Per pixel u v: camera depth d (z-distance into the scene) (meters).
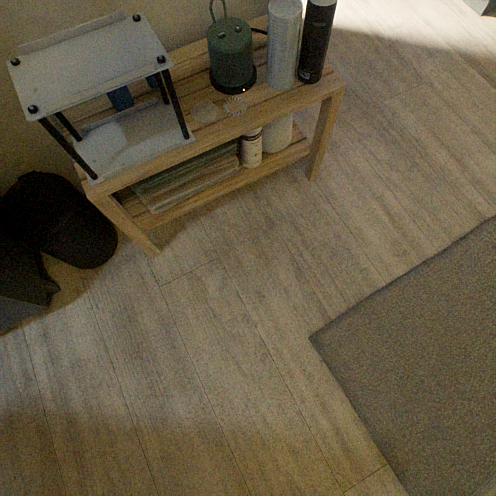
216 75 0.615
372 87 1.107
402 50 1.164
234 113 0.612
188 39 0.700
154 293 0.871
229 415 0.765
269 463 0.730
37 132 0.716
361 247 0.905
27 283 0.741
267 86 0.646
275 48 0.558
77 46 0.460
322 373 0.793
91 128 0.610
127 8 0.592
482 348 0.798
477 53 1.151
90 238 0.782
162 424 0.762
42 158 0.780
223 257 0.903
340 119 1.062
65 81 0.437
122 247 0.920
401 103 1.080
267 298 0.861
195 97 0.640
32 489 0.723
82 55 0.453
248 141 0.763
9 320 0.739
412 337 0.810
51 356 0.820
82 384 0.796
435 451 0.724
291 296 0.861
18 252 0.768
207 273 0.888
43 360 0.817
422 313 0.829
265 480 0.719
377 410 0.749
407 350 0.800
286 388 0.783
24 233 0.668
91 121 0.625
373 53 1.162
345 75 1.128
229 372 0.799
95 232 0.793
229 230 0.931
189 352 0.817
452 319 0.823
